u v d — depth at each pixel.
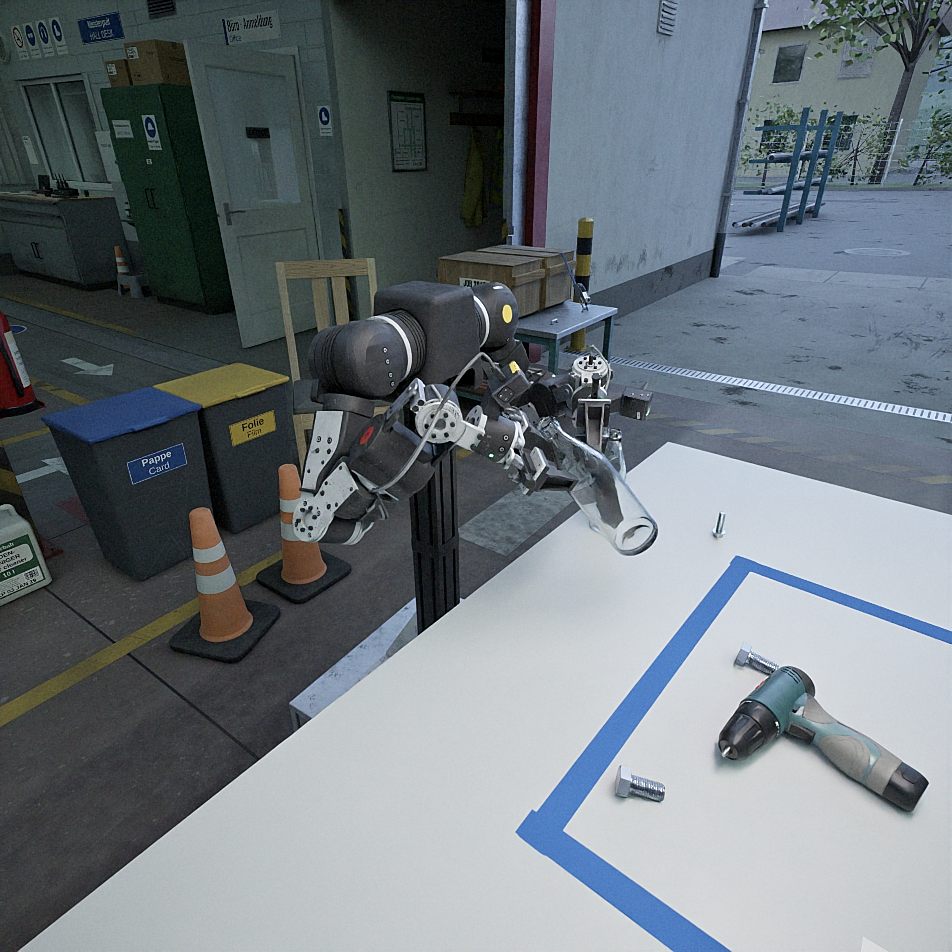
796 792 0.710
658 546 1.143
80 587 2.340
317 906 0.609
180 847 0.663
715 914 0.601
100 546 2.464
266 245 5.088
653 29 5.022
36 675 1.954
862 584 1.041
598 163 4.897
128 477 2.195
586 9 4.235
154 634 2.104
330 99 4.865
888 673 0.868
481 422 0.751
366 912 0.604
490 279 3.328
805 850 0.654
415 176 5.772
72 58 6.682
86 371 4.638
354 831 0.673
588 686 0.847
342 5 4.744
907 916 0.602
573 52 4.245
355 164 5.201
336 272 2.976
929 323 5.564
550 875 0.631
